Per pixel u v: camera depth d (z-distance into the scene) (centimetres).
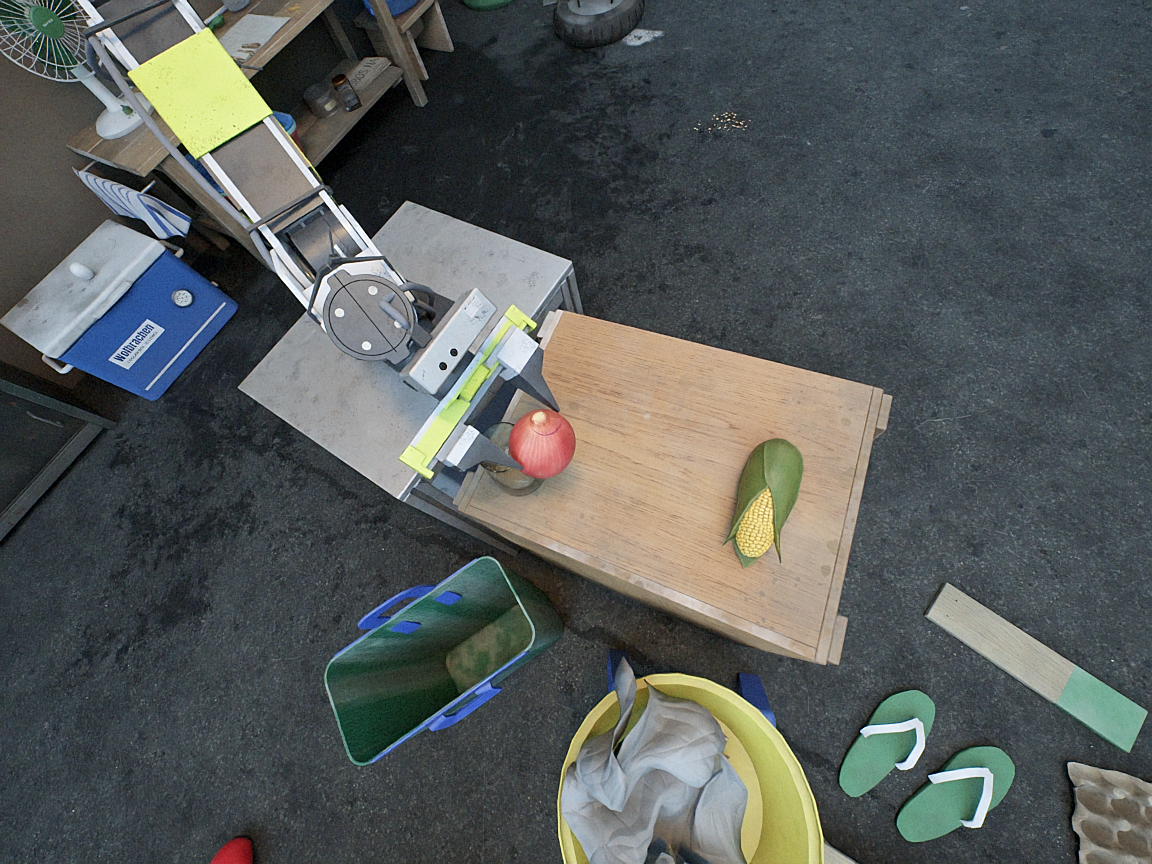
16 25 118.6
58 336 133.9
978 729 90.1
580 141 179.4
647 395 62.6
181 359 163.6
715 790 64.5
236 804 107.3
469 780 101.3
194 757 113.0
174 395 162.6
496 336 44.7
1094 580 96.4
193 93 35.1
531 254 77.0
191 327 162.4
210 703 117.6
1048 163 138.9
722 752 63.5
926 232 136.6
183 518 141.4
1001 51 160.3
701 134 169.4
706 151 165.5
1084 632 93.2
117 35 34.4
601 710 67.2
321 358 75.8
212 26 157.8
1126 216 127.7
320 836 101.9
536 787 98.7
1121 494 101.7
